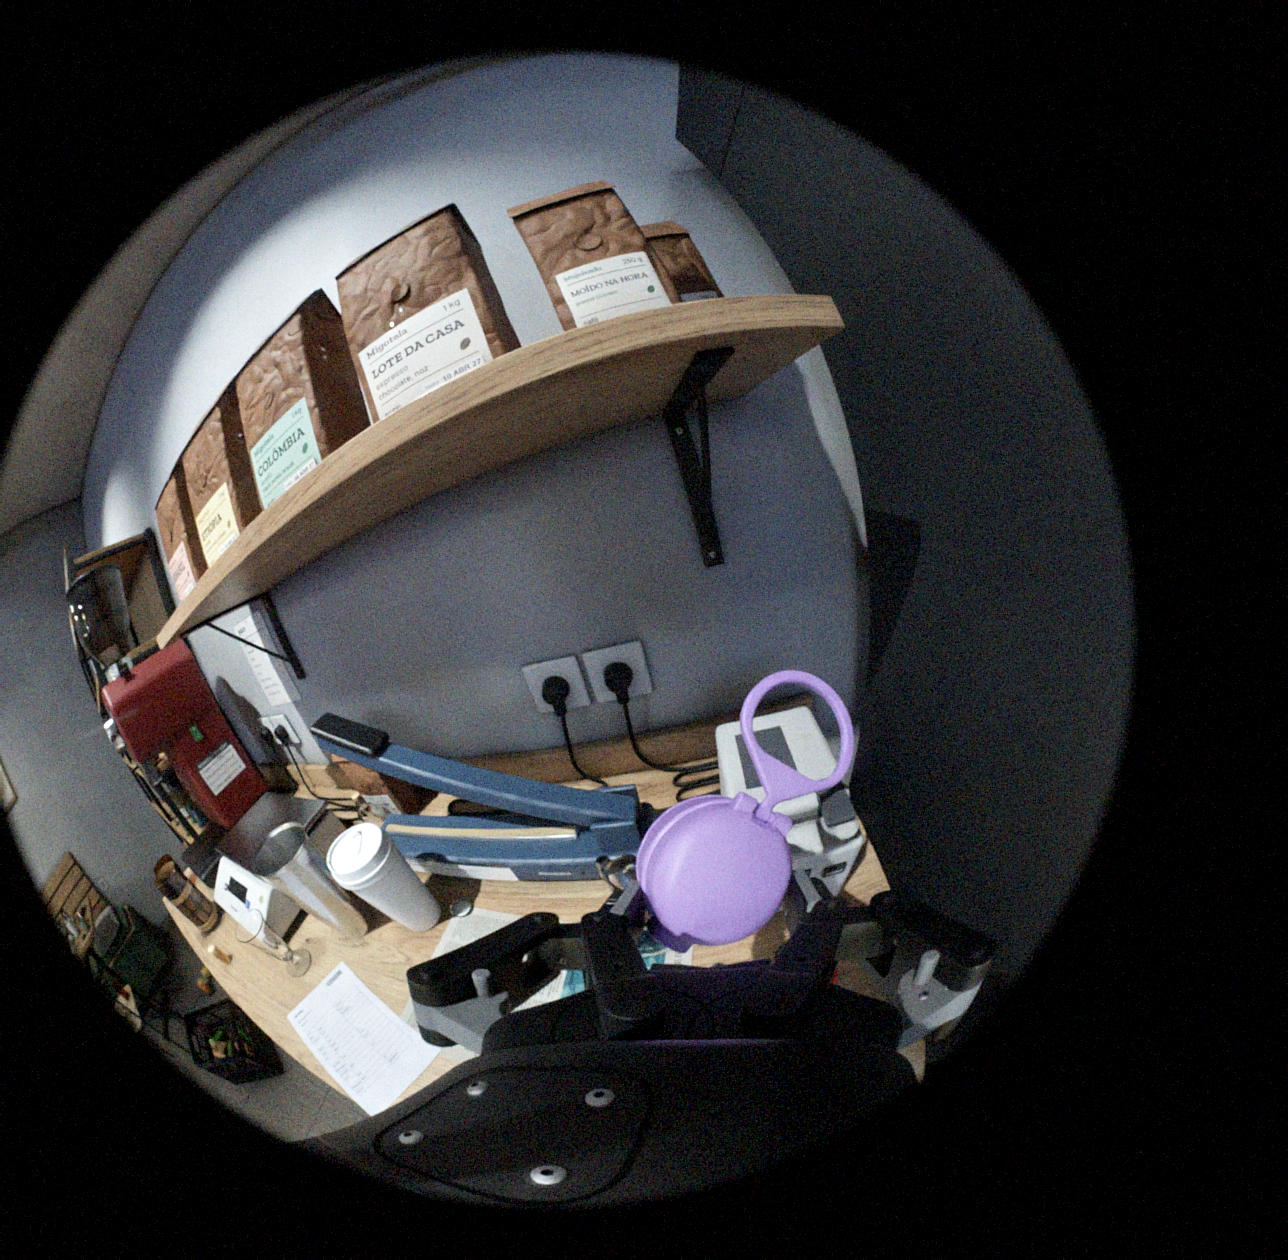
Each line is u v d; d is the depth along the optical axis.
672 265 0.209
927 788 0.223
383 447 0.195
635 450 0.385
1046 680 0.068
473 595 0.490
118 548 0.461
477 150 0.184
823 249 0.129
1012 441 0.064
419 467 0.268
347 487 0.226
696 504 0.389
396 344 0.223
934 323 0.078
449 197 0.246
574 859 0.356
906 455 0.194
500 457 0.360
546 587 0.468
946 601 0.192
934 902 0.151
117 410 0.456
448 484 0.407
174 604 0.680
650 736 0.509
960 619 0.175
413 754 0.394
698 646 0.462
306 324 0.225
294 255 0.285
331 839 0.485
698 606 0.442
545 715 0.545
